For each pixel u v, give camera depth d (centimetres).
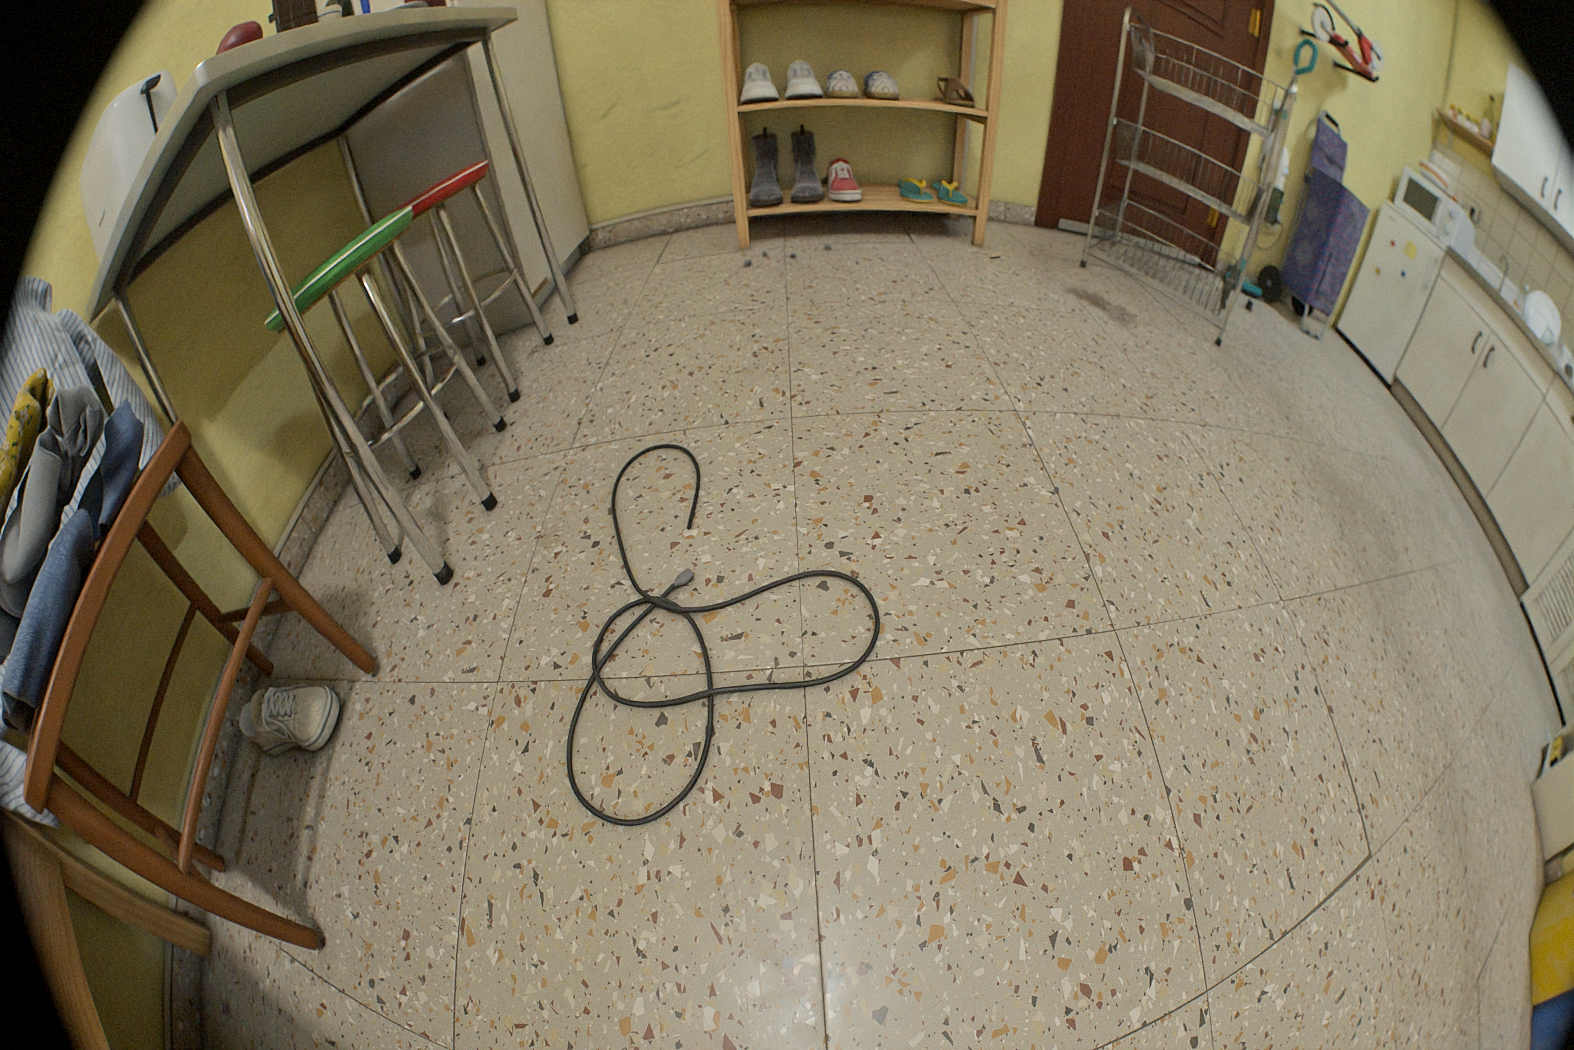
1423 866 24.9
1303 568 56.7
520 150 69.0
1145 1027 28.9
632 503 66.6
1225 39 69.0
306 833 37.2
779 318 95.8
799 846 41.9
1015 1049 30.3
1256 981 27.9
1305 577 55.7
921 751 46.5
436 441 82.1
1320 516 63.8
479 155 71.7
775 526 63.0
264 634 52.7
